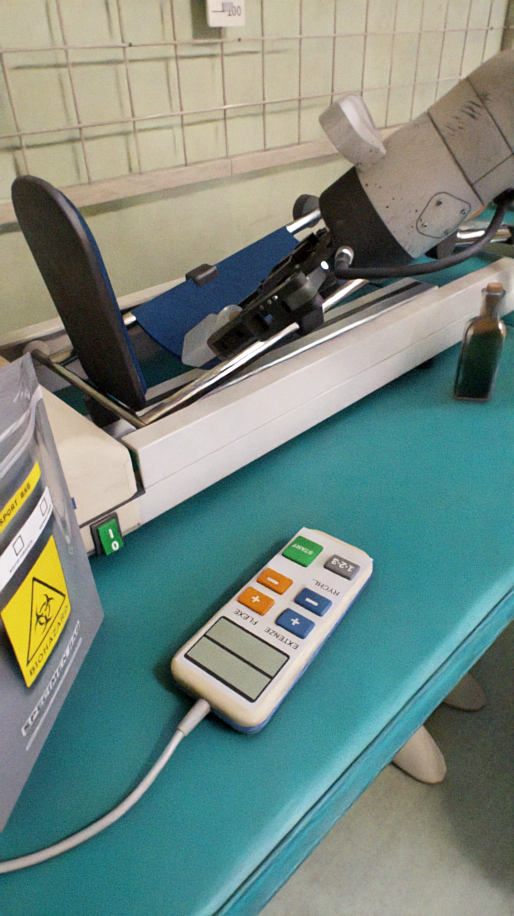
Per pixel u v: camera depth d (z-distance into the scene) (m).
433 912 0.797
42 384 0.682
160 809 0.332
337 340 0.617
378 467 0.583
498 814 0.893
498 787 0.925
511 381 0.715
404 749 0.936
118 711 0.380
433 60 1.458
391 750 0.384
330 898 0.813
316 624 0.405
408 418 0.654
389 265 0.393
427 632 0.423
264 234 1.313
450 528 0.510
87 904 0.297
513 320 0.864
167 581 0.469
